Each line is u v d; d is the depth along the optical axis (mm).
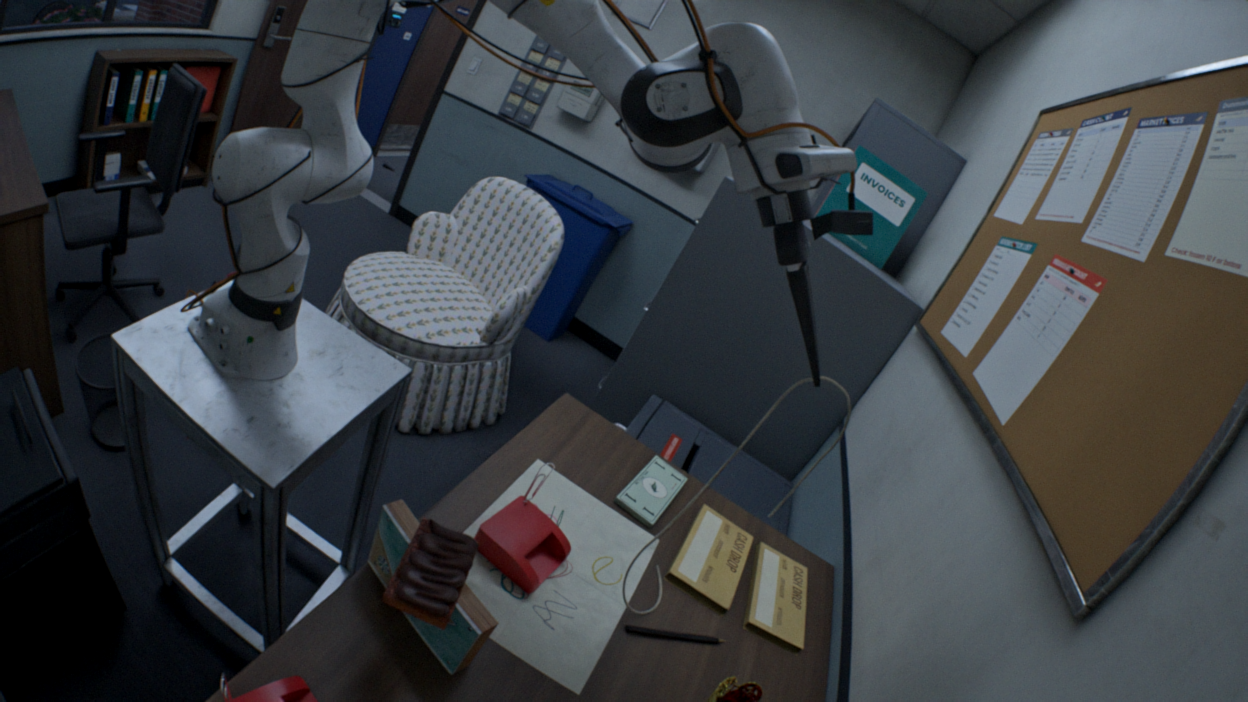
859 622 675
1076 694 242
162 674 773
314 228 2806
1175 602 195
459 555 431
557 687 482
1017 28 1371
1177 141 352
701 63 441
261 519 648
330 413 764
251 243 622
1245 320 207
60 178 1658
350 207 3248
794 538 1178
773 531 889
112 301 1524
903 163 1536
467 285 2175
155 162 1398
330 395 794
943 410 840
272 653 361
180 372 645
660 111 452
